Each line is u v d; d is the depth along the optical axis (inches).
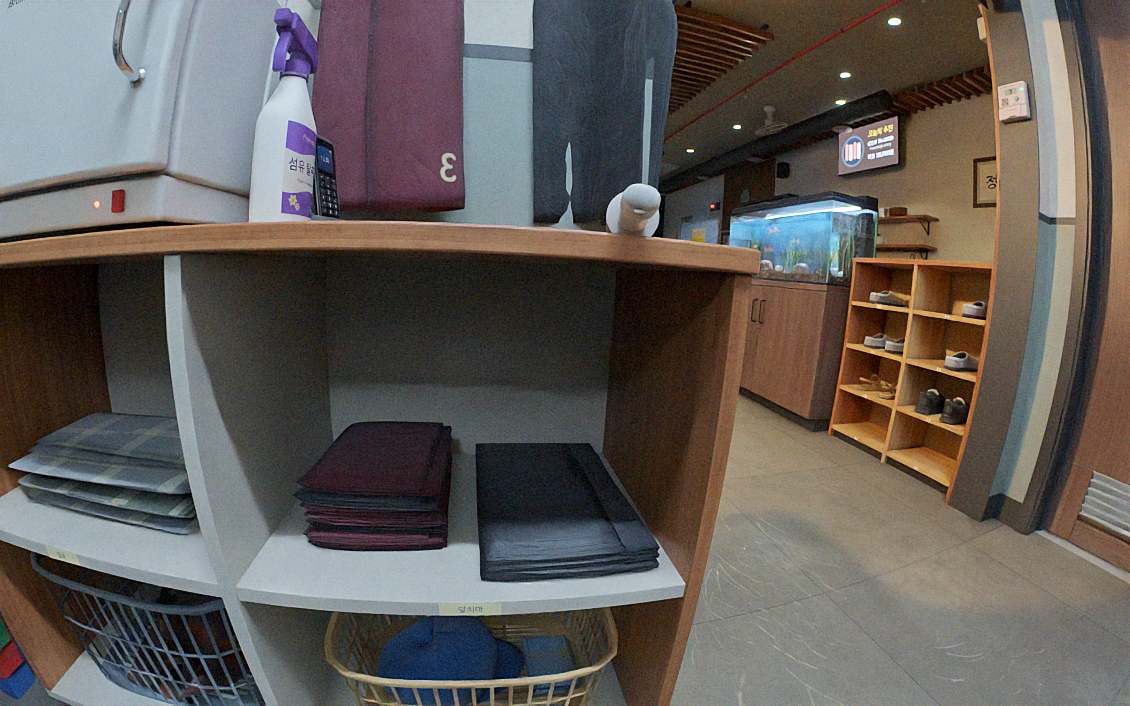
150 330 22.69
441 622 24.51
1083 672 17.27
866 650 27.45
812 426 82.13
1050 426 37.52
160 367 23.27
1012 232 40.80
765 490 57.37
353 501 16.38
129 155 10.70
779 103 172.77
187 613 14.32
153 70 10.25
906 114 143.23
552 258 13.92
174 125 11.91
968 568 35.33
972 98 112.90
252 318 15.94
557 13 24.21
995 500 44.02
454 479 24.70
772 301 93.60
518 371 28.01
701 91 174.27
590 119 25.38
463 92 24.46
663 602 18.56
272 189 14.70
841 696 23.46
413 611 14.60
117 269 21.37
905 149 149.87
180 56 10.99
